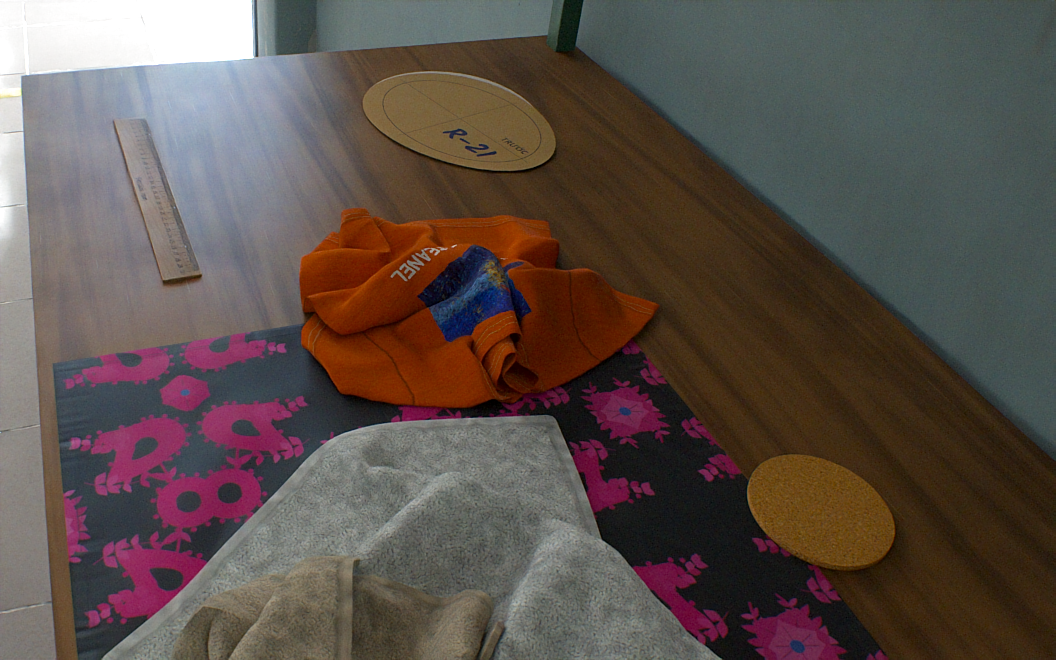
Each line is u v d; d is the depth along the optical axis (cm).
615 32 123.3
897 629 57.1
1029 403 73.3
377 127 106.3
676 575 59.6
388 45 210.7
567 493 64.0
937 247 80.0
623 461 67.3
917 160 80.7
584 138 107.5
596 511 63.5
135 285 80.8
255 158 99.6
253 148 101.3
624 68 122.5
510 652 51.1
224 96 110.9
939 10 75.9
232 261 84.4
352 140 104.0
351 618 49.7
